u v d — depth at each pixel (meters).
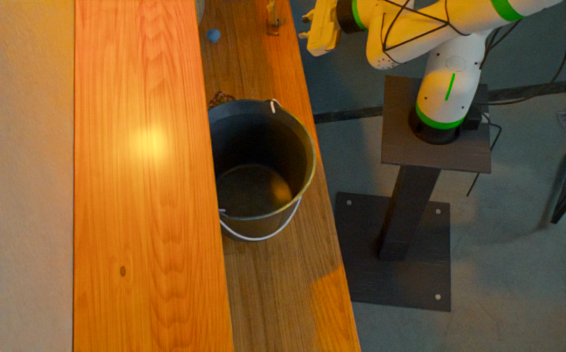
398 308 2.537
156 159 1.119
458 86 1.625
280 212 1.529
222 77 1.951
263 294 1.628
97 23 1.265
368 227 2.688
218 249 1.039
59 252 0.965
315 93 2.758
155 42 1.242
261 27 2.045
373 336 2.485
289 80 1.946
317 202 1.751
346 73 2.672
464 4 1.424
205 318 0.985
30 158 0.886
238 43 2.014
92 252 1.037
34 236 0.860
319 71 2.634
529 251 2.651
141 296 1.002
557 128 2.936
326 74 2.658
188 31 1.255
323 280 1.645
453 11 1.452
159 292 1.005
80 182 1.097
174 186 1.093
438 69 1.646
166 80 1.199
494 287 2.578
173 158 1.120
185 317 0.986
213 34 1.975
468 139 1.831
